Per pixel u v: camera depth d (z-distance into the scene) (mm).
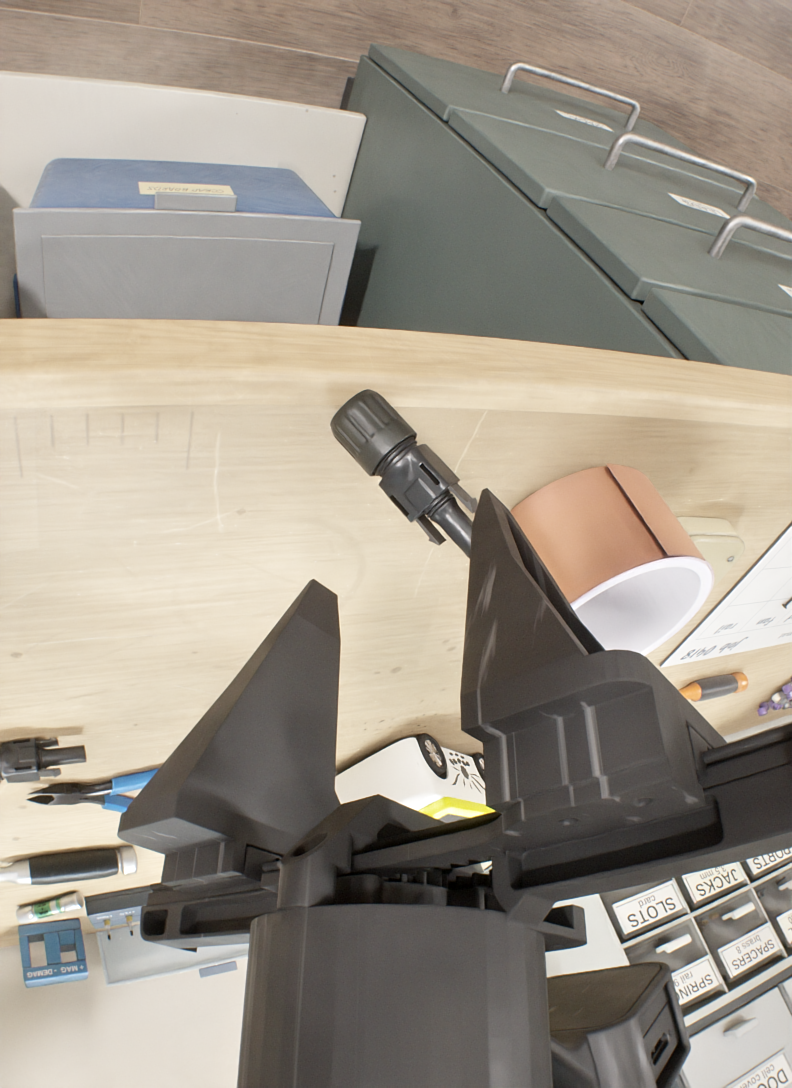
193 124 742
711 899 682
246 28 812
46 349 181
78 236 618
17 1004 530
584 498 276
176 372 191
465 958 106
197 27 791
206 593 268
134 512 224
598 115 865
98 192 653
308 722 185
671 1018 167
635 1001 154
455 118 628
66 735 313
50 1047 516
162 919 181
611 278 469
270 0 793
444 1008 100
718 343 404
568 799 99
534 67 758
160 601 262
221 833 154
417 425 236
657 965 176
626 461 290
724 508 350
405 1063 94
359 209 847
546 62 967
